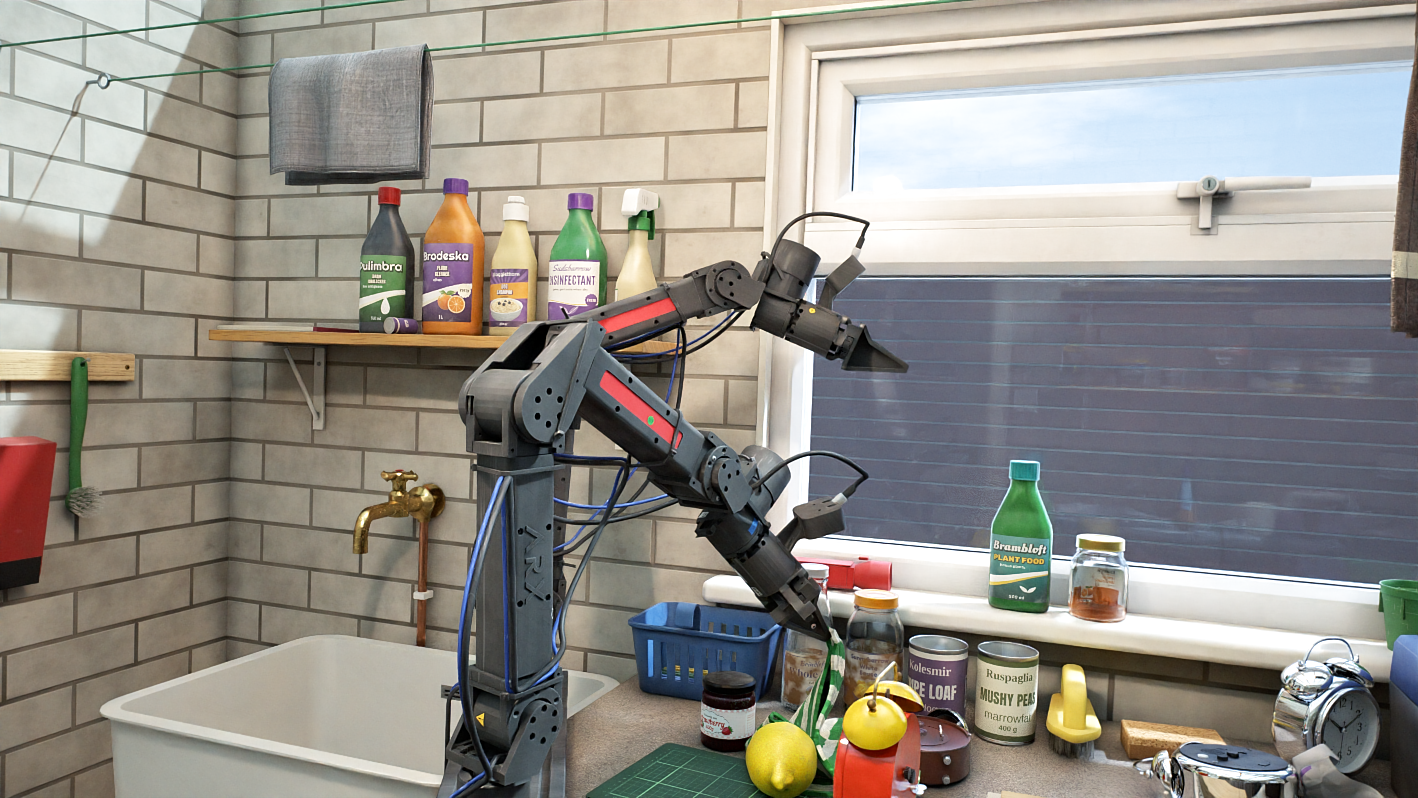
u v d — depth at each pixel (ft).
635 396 3.018
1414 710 3.480
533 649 2.758
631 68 5.196
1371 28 4.170
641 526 5.220
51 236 5.060
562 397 2.724
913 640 4.314
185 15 5.747
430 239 5.245
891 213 4.881
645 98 5.171
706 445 3.288
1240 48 4.341
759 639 4.348
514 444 2.666
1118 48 4.512
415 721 5.446
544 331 2.968
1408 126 3.099
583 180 5.305
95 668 5.396
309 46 5.923
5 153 4.827
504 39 5.458
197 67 5.840
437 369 5.647
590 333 2.791
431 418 5.666
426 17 5.633
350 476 5.871
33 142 4.953
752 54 4.965
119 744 4.368
